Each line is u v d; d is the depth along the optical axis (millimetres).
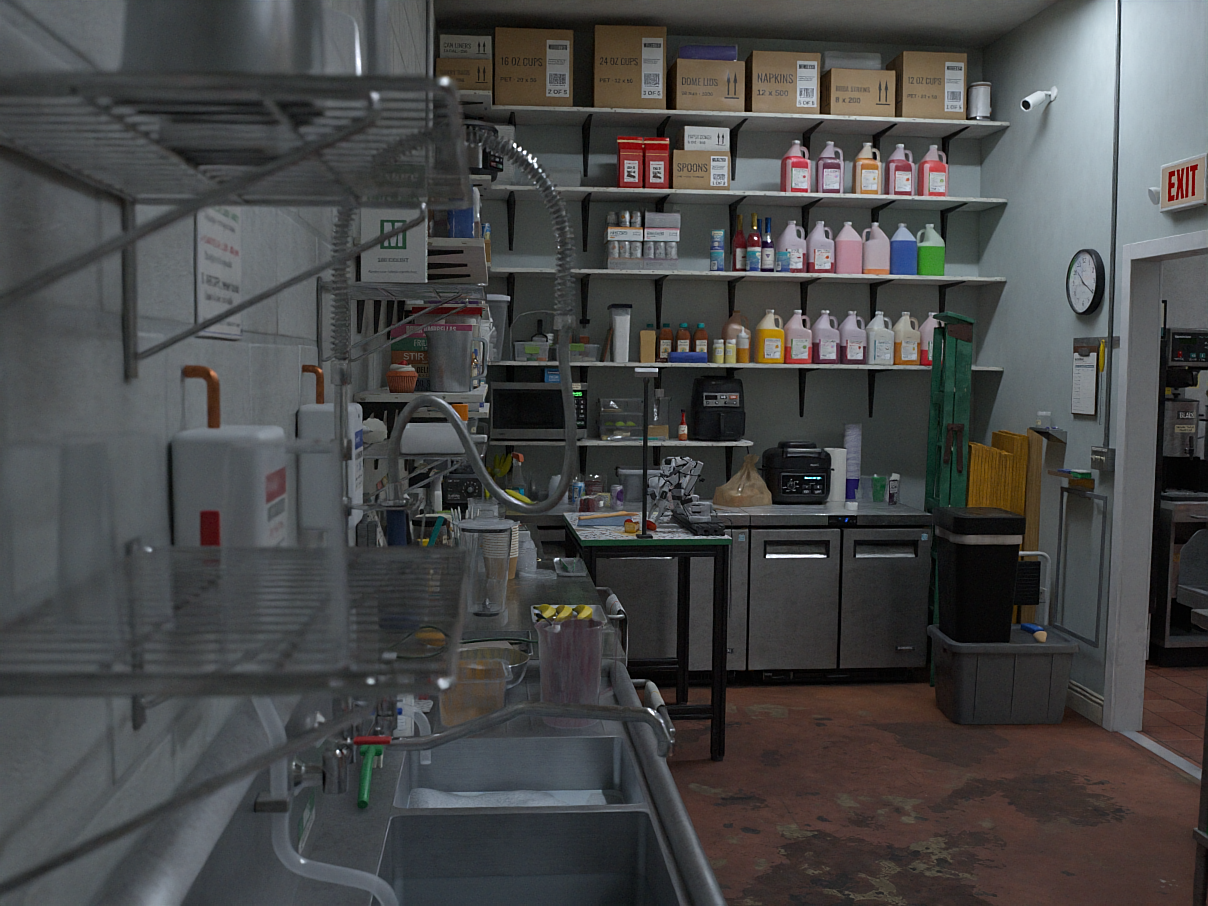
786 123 6322
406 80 610
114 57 1007
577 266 6520
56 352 884
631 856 1914
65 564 904
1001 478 5875
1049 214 5819
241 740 1379
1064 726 5260
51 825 871
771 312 6360
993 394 6497
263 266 1680
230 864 1198
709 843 3952
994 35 6343
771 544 5896
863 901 3516
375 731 2269
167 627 1189
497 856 1896
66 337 904
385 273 2296
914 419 6737
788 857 3839
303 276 1062
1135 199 5012
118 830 647
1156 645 6821
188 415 1276
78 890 925
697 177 6187
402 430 1653
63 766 898
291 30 659
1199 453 6894
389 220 2289
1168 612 6241
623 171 6125
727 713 5454
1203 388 6867
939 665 5474
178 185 982
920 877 3683
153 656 1139
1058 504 5726
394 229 1067
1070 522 5602
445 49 5738
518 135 6442
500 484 6573
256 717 1469
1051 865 3766
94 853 965
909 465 6754
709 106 6149
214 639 729
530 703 1644
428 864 1887
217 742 1337
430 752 2045
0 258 779
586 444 6216
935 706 5578
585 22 6239
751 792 4435
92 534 966
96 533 976
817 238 6315
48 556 869
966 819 4165
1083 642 5463
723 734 4781
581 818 1903
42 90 615
